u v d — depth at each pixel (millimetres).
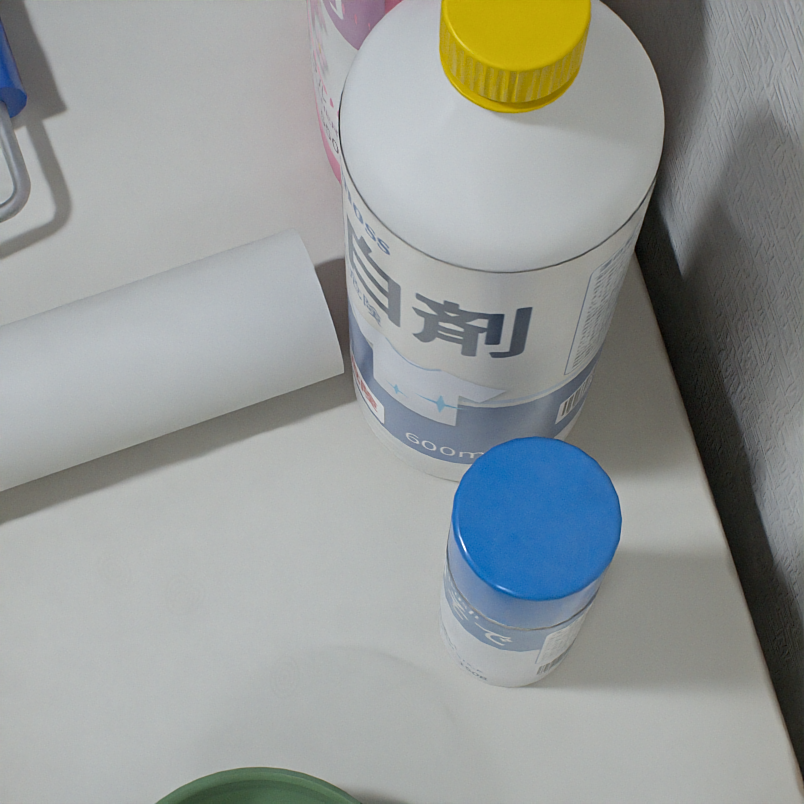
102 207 667
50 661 615
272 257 608
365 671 614
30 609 620
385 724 608
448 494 633
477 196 442
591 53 444
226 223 665
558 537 494
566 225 446
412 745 606
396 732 608
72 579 624
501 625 526
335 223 665
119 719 609
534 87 418
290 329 602
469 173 440
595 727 608
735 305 634
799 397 587
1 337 602
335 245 662
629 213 457
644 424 641
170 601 621
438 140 440
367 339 552
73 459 608
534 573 491
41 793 601
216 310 600
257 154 673
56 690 612
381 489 634
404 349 527
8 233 663
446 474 623
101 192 668
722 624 619
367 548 627
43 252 661
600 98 443
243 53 686
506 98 421
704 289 669
